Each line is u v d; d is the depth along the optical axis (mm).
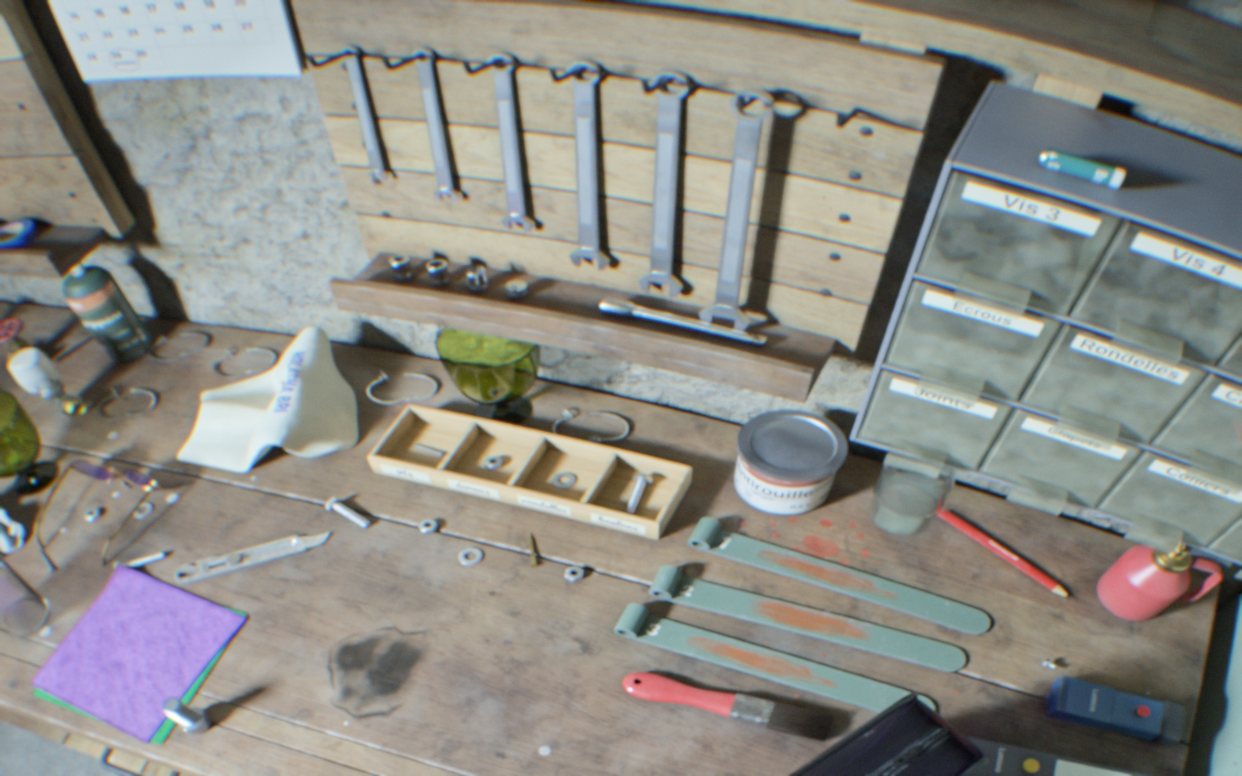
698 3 366
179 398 1024
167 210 848
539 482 1004
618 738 925
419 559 971
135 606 929
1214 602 1029
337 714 912
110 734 887
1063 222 475
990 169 455
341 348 1060
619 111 588
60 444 995
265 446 947
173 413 1016
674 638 958
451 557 974
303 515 980
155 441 1002
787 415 954
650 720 933
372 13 506
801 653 967
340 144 666
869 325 847
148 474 987
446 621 951
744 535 1006
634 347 782
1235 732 962
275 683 918
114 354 1018
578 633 957
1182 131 512
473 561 972
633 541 994
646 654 954
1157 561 915
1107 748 960
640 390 1058
